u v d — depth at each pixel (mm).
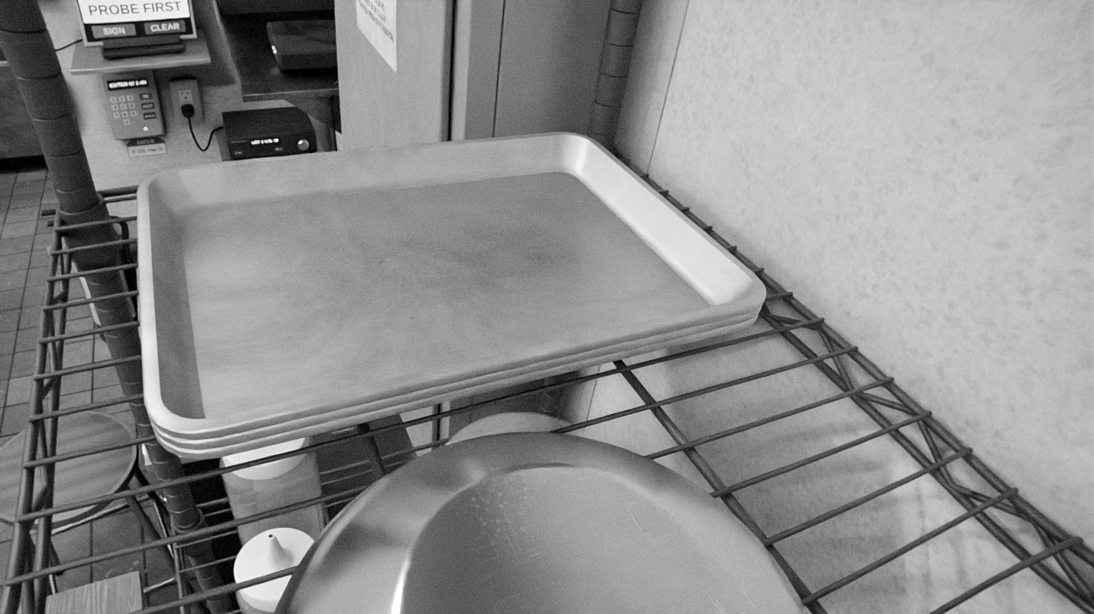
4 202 3441
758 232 493
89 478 1503
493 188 501
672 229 447
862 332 426
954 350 369
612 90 569
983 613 378
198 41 1595
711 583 202
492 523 211
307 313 366
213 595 252
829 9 398
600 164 513
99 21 1453
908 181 376
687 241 436
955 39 333
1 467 1495
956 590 392
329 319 363
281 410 278
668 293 416
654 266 439
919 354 391
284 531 502
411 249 425
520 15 552
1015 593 360
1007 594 364
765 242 489
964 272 355
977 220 342
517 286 406
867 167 399
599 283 417
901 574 429
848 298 431
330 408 286
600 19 584
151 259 350
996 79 319
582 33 585
